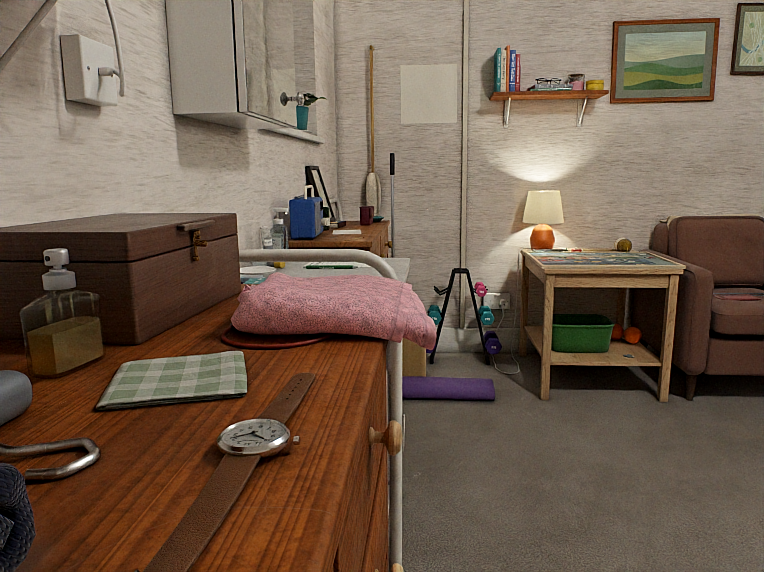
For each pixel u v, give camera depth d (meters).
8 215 0.682
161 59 1.073
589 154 3.015
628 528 1.624
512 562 1.491
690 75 2.886
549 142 3.021
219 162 1.377
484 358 3.143
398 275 1.410
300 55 2.515
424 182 3.115
